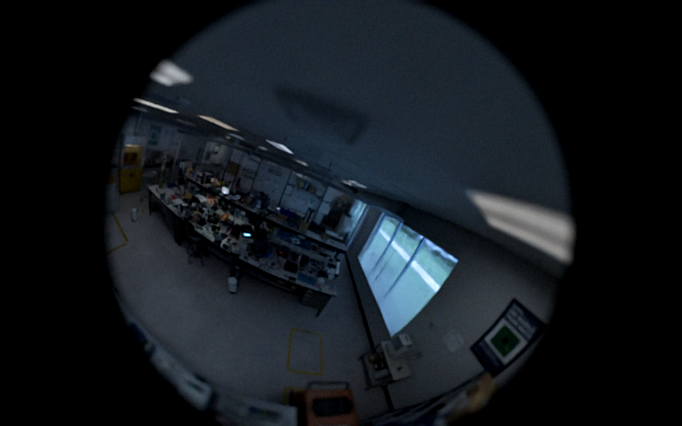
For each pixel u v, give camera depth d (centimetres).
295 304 247.2
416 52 11.1
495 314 56.6
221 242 184.5
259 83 40.3
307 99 52.5
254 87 44.4
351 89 36.1
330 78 32.5
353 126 66.8
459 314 101.3
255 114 94.5
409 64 15.6
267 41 13.5
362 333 234.0
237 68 25.0
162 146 186.0
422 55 11.1
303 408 42.4
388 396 85.1
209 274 182.7
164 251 125.9
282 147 305.6
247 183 515.2
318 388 94.1
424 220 244.8
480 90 9.6
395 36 9.0
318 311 235.5
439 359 81.7
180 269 135.7
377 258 352.3
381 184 232.3
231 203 216.7
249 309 179.1
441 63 10.4
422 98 25.3
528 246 33.3
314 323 221.1
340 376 124.0
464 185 57.3
